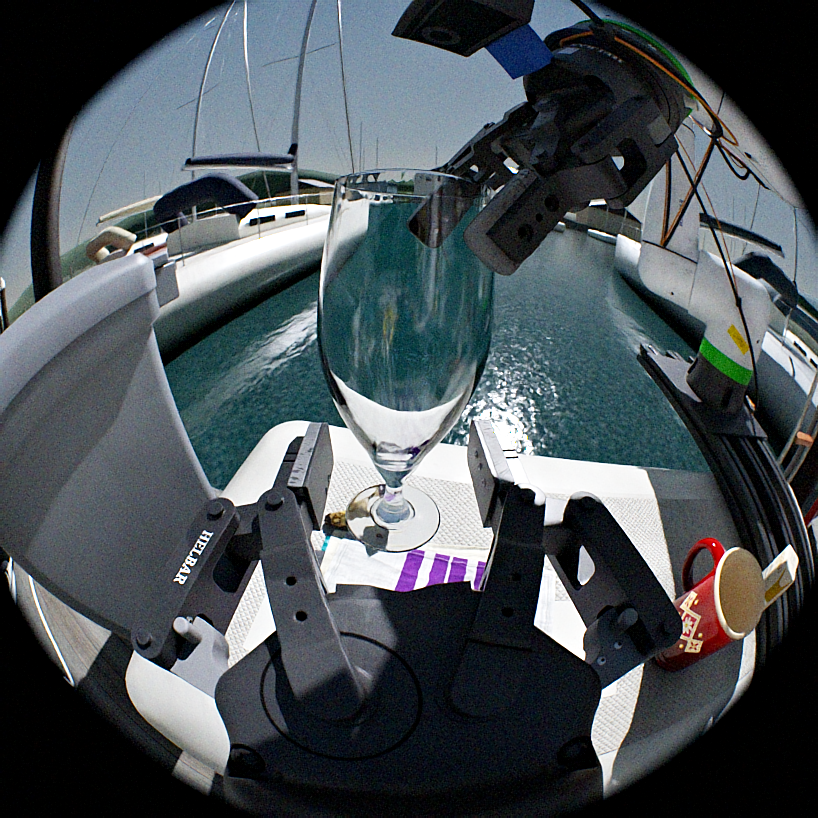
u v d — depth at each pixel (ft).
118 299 0.802
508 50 0.223
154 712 0.267
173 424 1.339
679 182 0.922
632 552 0.209
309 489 0.304
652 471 1.106
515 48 0.210
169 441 1.316
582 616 0.226
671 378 1.435
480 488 0.359
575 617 0.640
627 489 1.014
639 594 0.171
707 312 1.124
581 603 0.232
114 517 0.899
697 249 1.093
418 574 0.778
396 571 0.784
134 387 1.036
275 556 0.204
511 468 0.340
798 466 1.284
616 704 0.370
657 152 0.183
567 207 0.278
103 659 0.987
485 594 0.183
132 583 0.932
